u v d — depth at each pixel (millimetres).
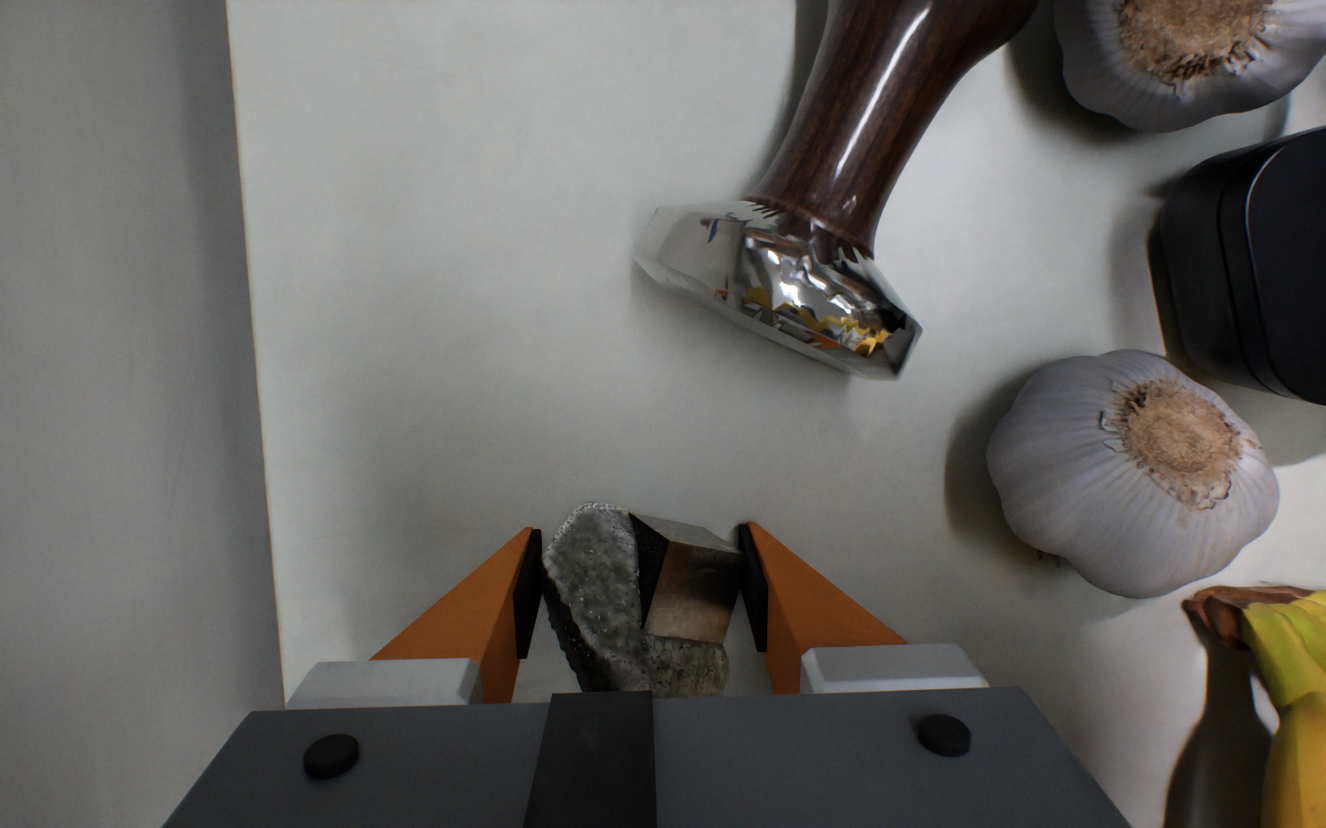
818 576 158
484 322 196
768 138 183
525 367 197
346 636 214
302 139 194
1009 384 186
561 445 199
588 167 188
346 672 116
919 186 181
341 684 114
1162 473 143
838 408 191
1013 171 178
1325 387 142
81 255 175
